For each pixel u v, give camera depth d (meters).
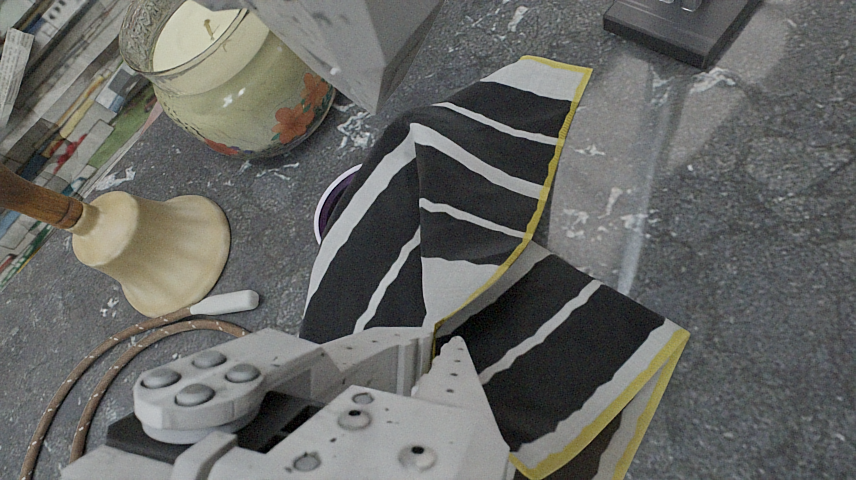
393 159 0.257
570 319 0.202
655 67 0.254
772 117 0.227
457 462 0.076
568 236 0.238
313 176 0.300
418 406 0.091
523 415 0.159
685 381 0.202
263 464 0.073
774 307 0.201
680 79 0.248
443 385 0.116
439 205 0.225
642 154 0.240
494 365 0.183
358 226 0.244
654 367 0.187
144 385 0.086
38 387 0.311
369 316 0.229
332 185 0.273
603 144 0.249
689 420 0.197
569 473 0.202
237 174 0.321
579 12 0.281
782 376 0.192
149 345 0.295
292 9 0.077
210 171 0.329
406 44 0.099
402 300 0.227
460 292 0.185
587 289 0.210
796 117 0.224
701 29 0.240
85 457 0.079
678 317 0.211
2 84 0.456
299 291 0.275
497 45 0.291
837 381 0.186
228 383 0.089
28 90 0.481
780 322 0.199
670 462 0.194
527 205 0.231
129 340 0.301
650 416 0.200
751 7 0.243
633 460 0.198
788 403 0.189
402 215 0.242
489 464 0.082
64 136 0.522
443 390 0.113
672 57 0.253
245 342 0.107
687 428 0.196
